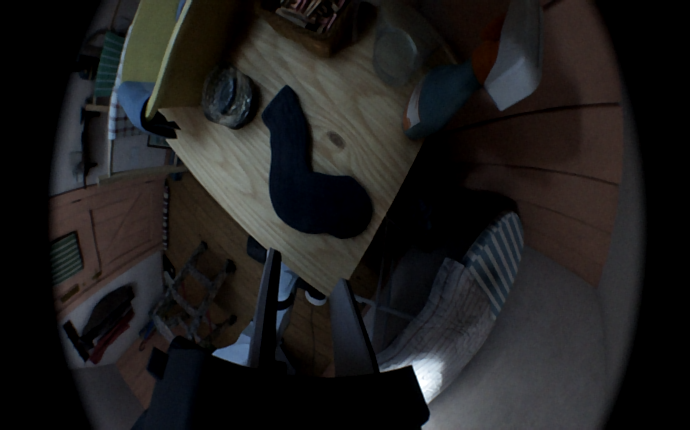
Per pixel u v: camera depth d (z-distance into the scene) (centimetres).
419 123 19.2
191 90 16.6
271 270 7.2
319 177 25.4
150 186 81.7
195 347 27.3
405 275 107.4
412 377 5.7
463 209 72.6
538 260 28.8
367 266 129.4
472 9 10.0
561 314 15.5
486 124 24.1
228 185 26.8
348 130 25.6
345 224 27.4
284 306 57.8
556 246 19.6
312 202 26.2
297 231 29.3
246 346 35.0
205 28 12.1
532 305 26.4
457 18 12.8
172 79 11.3
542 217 21.5
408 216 85.9
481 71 8.1
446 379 39.5
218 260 125.9
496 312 34.0
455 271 29.8
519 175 23.3
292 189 25.5
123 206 50.8
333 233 27.8
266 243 29.7
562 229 15.5
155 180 86.9
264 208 28.2
